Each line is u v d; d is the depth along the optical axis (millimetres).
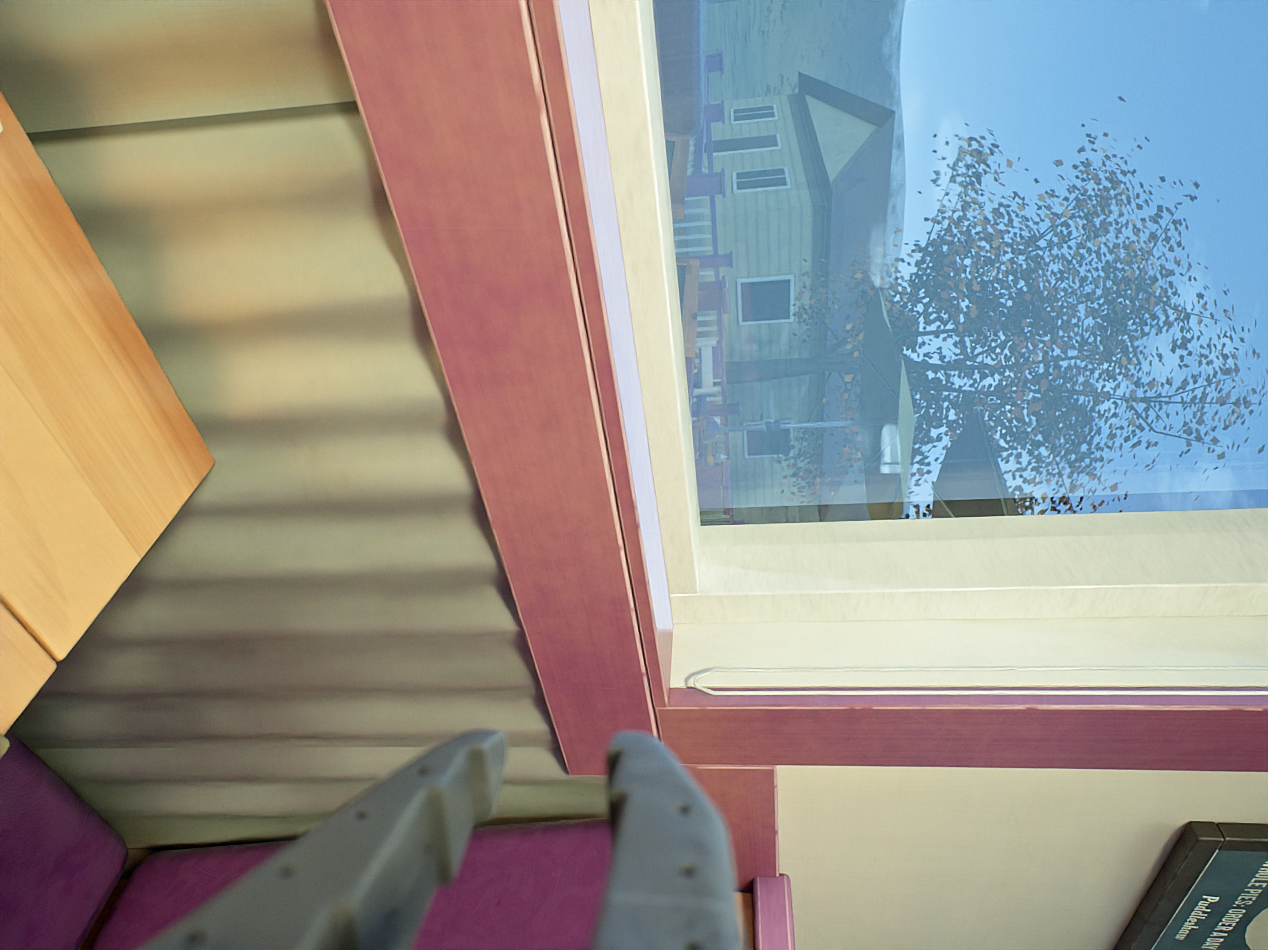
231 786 758
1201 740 574
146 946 74
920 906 807
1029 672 587
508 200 361
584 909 619
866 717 588
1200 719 559
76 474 371
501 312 397
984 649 606
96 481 382
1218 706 551
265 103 361
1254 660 574
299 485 495
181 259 412
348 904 78
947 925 829
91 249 385
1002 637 612
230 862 742
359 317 420
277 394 453
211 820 805
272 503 506
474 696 637
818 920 846
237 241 406
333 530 530
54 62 352
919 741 602
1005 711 571
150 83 360
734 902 79
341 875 82
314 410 456
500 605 559
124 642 613
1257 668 555
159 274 416
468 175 356
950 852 736
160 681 640
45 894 682
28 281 351
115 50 346
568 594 525
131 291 419
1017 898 780
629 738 109
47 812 686
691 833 87
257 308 417
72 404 370
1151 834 689
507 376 421
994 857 735
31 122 376
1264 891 725
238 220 397
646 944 72
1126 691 552
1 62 353
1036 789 661
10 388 340
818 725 599
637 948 72
